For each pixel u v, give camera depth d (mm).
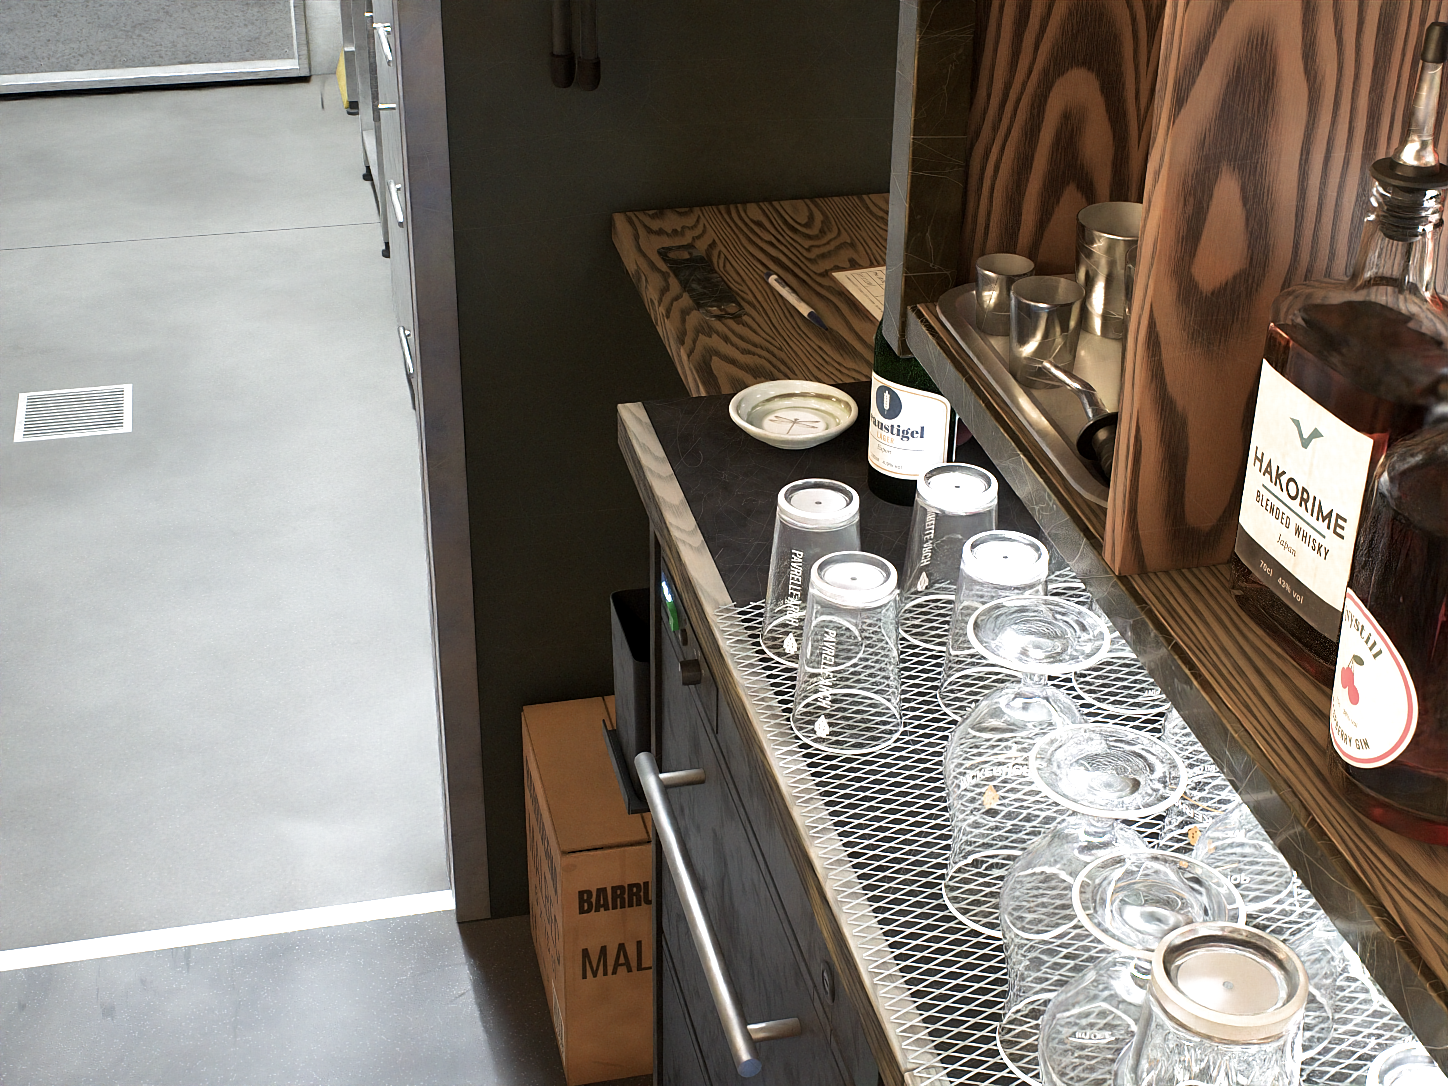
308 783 2857
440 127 2111
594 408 2306
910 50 1198
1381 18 881
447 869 2674
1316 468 885
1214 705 901
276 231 4581
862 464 1560
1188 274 920
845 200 2212
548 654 2447
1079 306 1136
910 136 1215
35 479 3593
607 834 2230
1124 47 1226
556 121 2137
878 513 1496
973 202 1252
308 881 2678
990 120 1229
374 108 3295
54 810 2799
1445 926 777
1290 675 921
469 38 2076
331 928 2600
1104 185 1267
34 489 3562
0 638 3160
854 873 1148
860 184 2248
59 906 2630
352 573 3336
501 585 2388
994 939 1102
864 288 2001
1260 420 923
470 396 2264
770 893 1422
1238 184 904
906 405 1462
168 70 5366
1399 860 811
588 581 2411
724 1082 1661
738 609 1380
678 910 1789
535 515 2354
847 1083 1261
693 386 1850
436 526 2330
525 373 2266
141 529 3449
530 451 2313
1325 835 824
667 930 1857
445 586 2369
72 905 2632
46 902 2636
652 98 2149
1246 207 911
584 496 2356
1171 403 951
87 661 3109
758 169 2213
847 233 2132
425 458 2300
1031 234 1271
